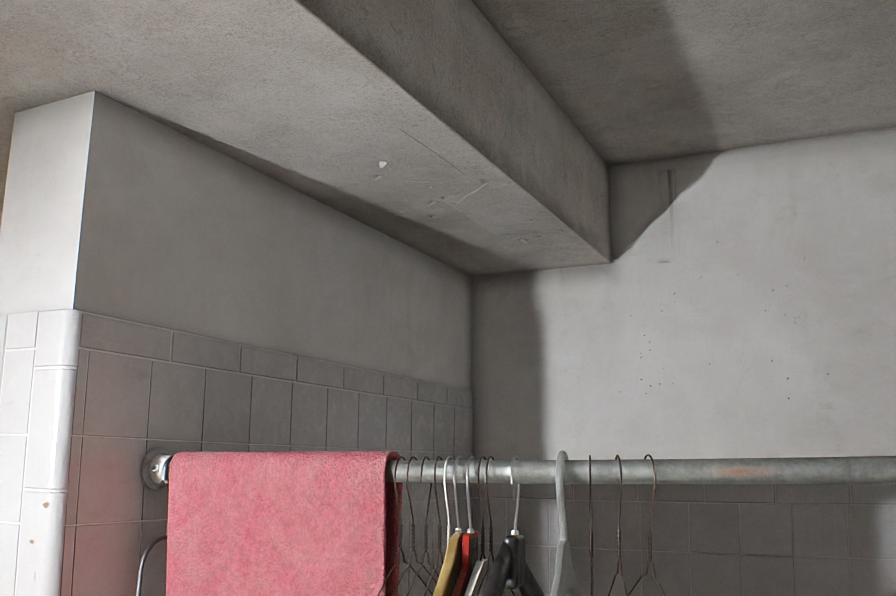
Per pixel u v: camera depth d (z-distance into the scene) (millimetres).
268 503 1027
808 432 1786
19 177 1144
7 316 1089
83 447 1037
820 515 1738
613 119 1805
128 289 1136
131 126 1161
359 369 1650
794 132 1856
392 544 984
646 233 2020
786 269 1864
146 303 1165
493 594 787
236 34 958
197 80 1076
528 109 1555
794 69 1557
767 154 1925
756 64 1542
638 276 2010
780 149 1914
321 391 1524
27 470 1021
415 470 958
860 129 1829
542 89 1642
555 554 1972
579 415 2015
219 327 1300
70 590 1003
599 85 1643
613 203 2069
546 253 1950
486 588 800
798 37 1438
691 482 830
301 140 1279
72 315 1041
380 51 1049
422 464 948
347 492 980
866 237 1801
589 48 1496
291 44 982
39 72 1050
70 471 1016
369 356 1705
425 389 1897
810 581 1724
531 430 2061
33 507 1005
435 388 1944
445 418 1981
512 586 868
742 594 1780
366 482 972
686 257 1967
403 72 1103
